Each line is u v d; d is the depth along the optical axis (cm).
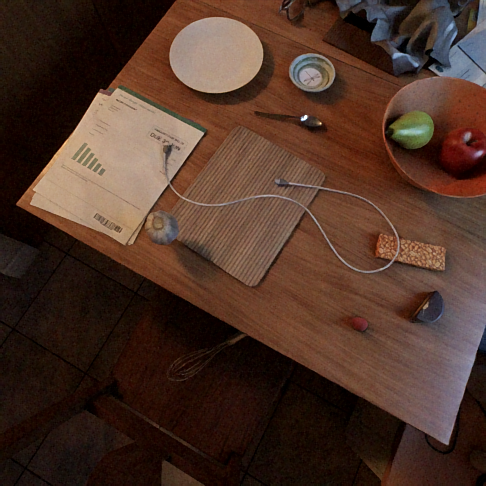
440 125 64.3
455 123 63.1
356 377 53.0
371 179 62.8
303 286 57.0
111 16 116.4
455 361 53.7
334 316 55.7
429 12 65.4
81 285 131.8
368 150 64.5
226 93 68.0
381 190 62.2
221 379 80.2
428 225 60.3
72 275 132.9
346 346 54.3
